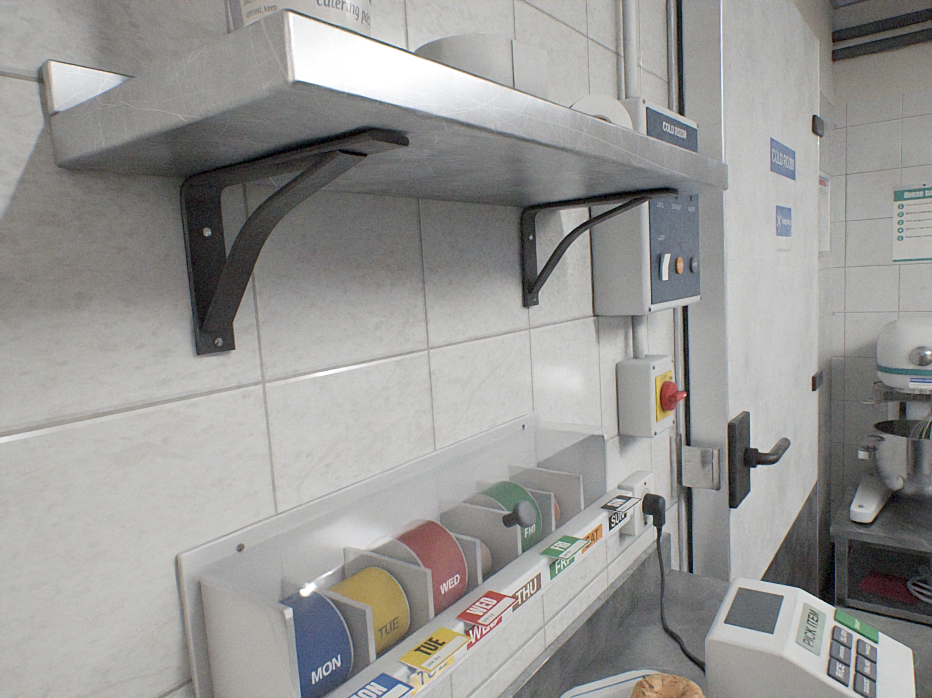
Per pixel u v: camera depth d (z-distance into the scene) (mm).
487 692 761
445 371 684
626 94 1005
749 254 1335
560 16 866
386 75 291
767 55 1424
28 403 374
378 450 606
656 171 560
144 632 432
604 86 979
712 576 1277
